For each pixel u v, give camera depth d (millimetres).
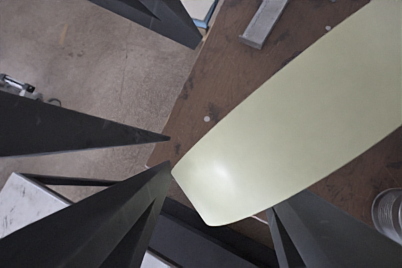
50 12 2125
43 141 54
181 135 422
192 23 85
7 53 2051
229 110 420
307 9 460
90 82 1765
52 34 2022
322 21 444
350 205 336
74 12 2063
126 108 1627
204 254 1012
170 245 1050
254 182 54
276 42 448
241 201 58
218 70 452
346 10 443
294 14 462
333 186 348
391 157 347
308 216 53
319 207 56
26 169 1617
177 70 1652
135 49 1789
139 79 1688
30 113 52
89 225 51
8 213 529
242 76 438
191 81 455
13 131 50
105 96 1696
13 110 50
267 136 51
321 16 448
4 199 542
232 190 58
